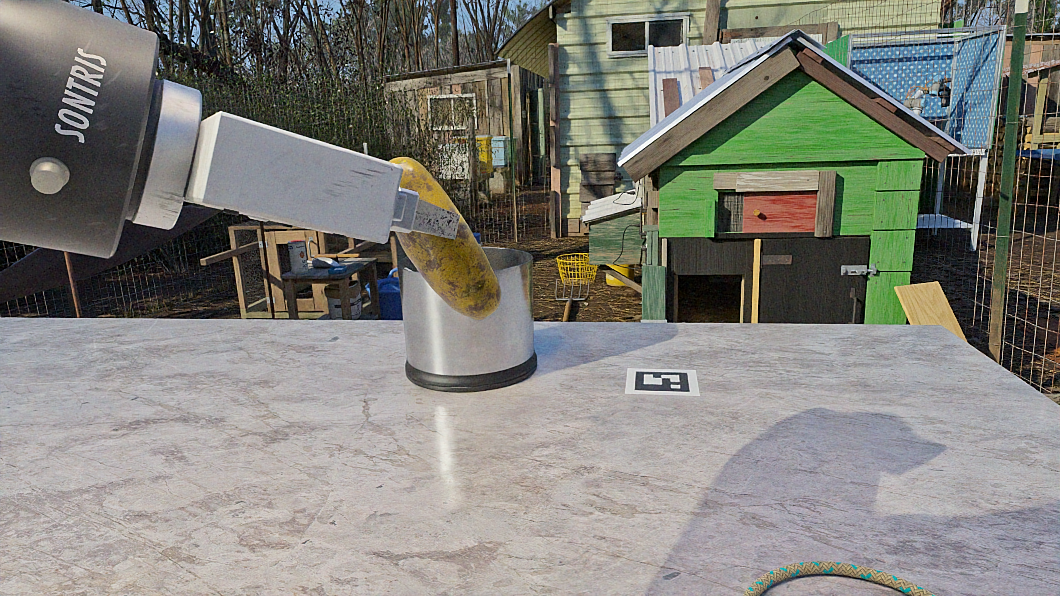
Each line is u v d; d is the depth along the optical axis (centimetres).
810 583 49.0
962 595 47.3
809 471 64.2
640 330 108.9
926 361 91.1
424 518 58.8
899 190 248.9
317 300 454.8
